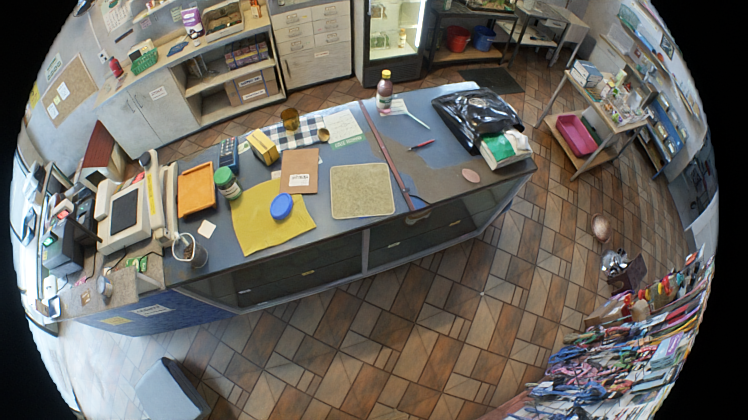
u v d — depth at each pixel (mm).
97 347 1471
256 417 1440
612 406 578
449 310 1785
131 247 977
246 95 2374
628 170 2362
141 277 796
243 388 1526
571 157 2159
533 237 2006
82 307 660
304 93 2625
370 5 1761
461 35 2736
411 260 1811
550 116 2376
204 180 1078
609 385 698
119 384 1366
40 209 1283
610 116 1568
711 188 1867
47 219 1600
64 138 1771
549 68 3066
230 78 2064
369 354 1664
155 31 1637
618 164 2387
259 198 1082
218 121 2455
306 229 1031
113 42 1425
